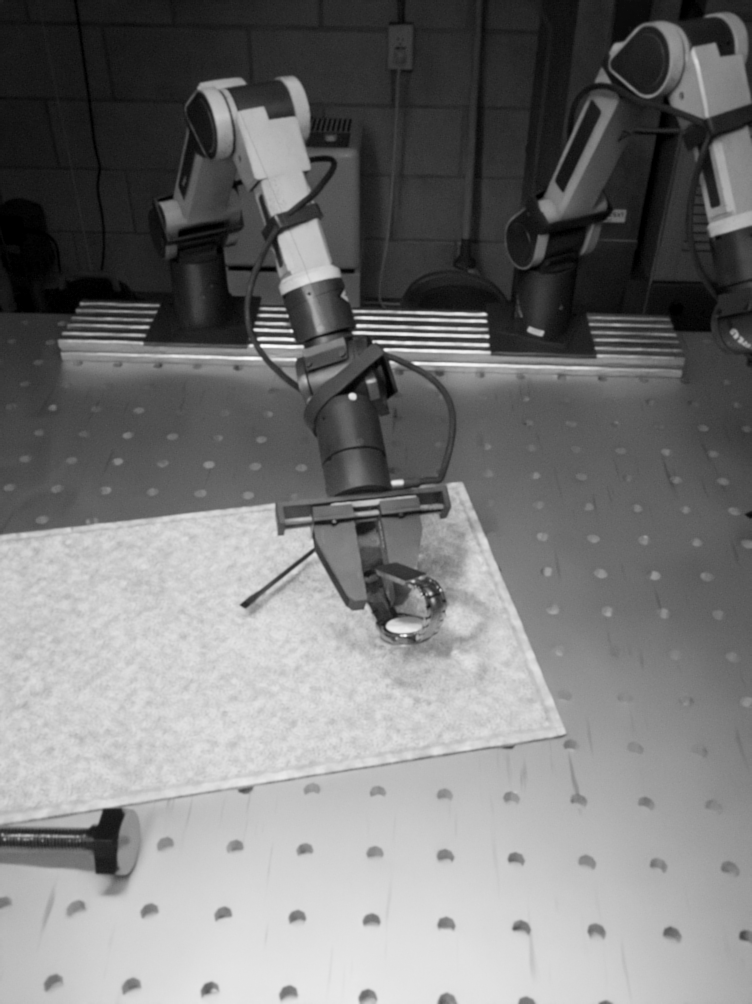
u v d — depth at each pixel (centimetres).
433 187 289.5
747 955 63.0
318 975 61.8
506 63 266.5
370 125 278.7
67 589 88.4
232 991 61.0
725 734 76.8
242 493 100.2
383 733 76.1
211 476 102.4
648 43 84.7
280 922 64.5
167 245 109.9
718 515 98.0
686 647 84.0
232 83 91.8
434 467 104.0
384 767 74.1
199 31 264.3
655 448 107.0
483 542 93.9
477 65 255.7
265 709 77.9
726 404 114.1
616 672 81.7
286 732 76.1
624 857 68.4
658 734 76.7
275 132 84.6
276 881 66.8
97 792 71.7
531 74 268.1
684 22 84.9
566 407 113.3
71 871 67.2
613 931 64.2
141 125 281.3
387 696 79.0
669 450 106.9
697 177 85.1
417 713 77.7
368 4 258.4
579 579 90.6
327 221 258.9
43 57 270.3
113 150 286.3
